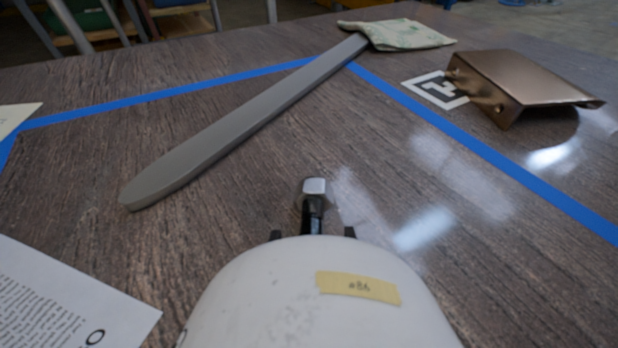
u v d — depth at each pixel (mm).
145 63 316
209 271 133
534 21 2986
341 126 222
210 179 179
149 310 120
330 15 456
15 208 162
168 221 155
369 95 259
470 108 241
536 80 221
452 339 53
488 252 140
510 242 144
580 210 158
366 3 2593
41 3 3688
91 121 229
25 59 2295
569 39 2570
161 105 247
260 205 163
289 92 238
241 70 301
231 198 167
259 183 176
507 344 110
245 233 149
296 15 3210
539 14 3182
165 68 306
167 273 133
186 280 130
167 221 155
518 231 149
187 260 137
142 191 155
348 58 301
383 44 331
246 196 168
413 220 154
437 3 3530
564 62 311
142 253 140
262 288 57
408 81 279
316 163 190
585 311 119
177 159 175
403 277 64
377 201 165
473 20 431
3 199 167
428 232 149
